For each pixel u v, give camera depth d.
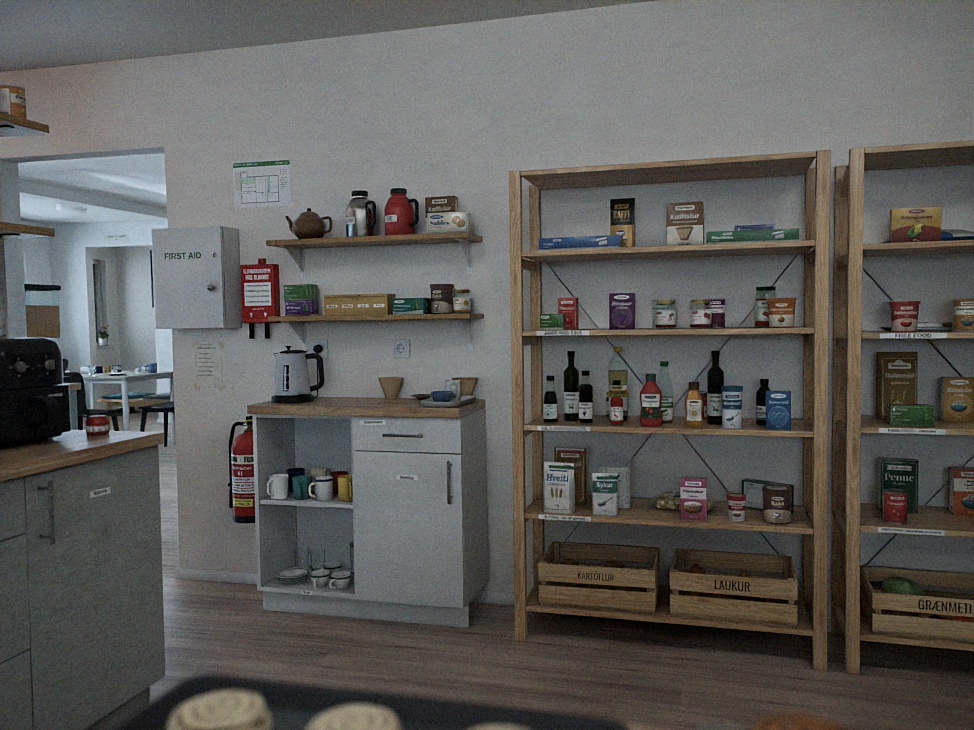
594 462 3.473
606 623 3.368
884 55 3.096
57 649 2.267
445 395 3.274
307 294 3.666
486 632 3.289
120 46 3.776
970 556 3.117
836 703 2.669
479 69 3.507
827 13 3.139
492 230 3.533
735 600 2.992
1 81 4.157
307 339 3.795
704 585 3.021
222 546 3.978
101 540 2.421
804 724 0.599
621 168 2.991
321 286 3.761
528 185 3.480
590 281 3.434
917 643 2.822
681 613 3.057
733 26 3.230
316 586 3.454
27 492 2.165
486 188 3.529
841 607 3.204
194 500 4.004
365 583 3.376
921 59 3.065
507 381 3.553
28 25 3.511
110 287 11.550
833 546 3.198
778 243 2.864
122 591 2.507
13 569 2.125
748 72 3.224
